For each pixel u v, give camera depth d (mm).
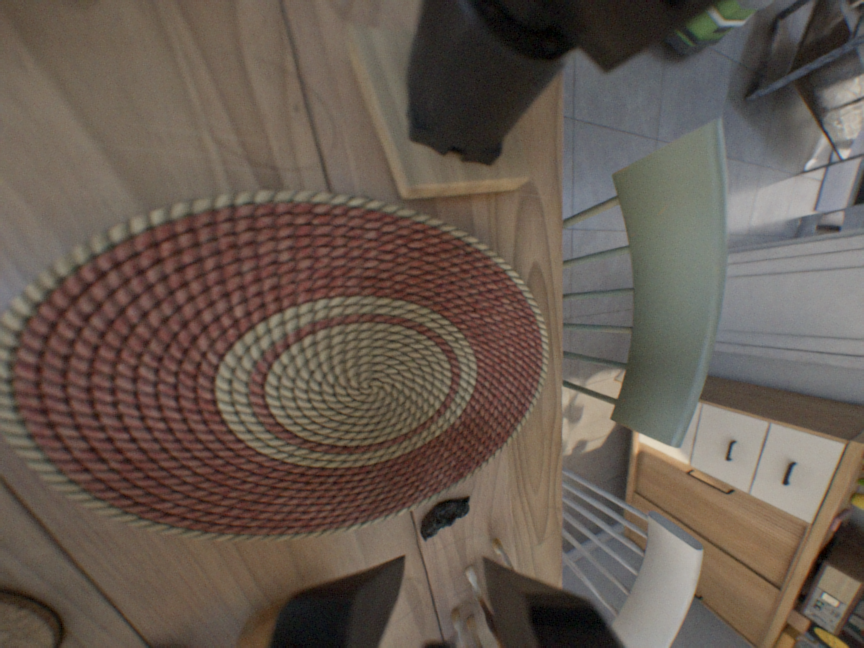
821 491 819
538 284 192
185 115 102
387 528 190
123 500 119
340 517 166
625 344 1448
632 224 224
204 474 130
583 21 61
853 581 808
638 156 1154
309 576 174
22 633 116
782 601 970
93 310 102
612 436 1623
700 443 1111
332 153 124
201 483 130
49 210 94
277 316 126
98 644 134
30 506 111
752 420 935
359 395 152
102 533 124
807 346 1018
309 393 141
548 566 294
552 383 223
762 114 1439
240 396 128
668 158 175
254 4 102
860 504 849
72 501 117
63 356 101
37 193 93
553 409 232
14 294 96
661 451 1284
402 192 134
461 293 162
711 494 1142
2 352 94
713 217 179
